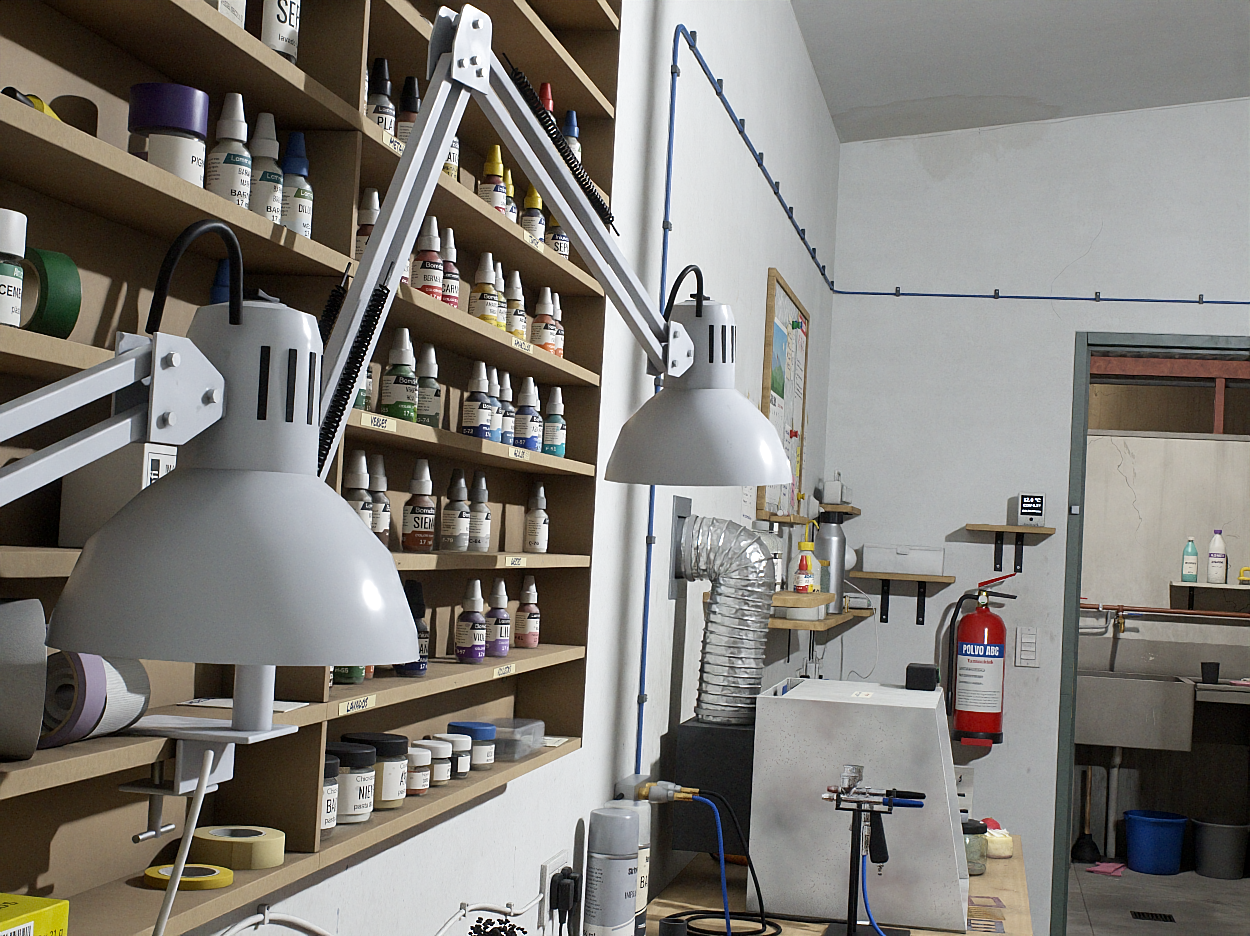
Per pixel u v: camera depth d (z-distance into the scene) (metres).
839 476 5.512
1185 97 5.431
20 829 0.978
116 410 0.736
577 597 2.003
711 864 3.188
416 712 1.656
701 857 3.253
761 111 3.840
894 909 2.733
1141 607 8.538
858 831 2.650
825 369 5.549
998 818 5.504
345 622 0.756
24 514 0.967
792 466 4.635
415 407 1.474
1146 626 8.574
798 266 4.678
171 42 1.029
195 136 1.034
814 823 2.763
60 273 0.879
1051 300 5.554
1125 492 8.625
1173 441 8.594
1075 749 8.608
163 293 0.735
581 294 2.005
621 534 2.568
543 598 2.010
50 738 0.906
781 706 2.782
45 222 0.975
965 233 5.615
